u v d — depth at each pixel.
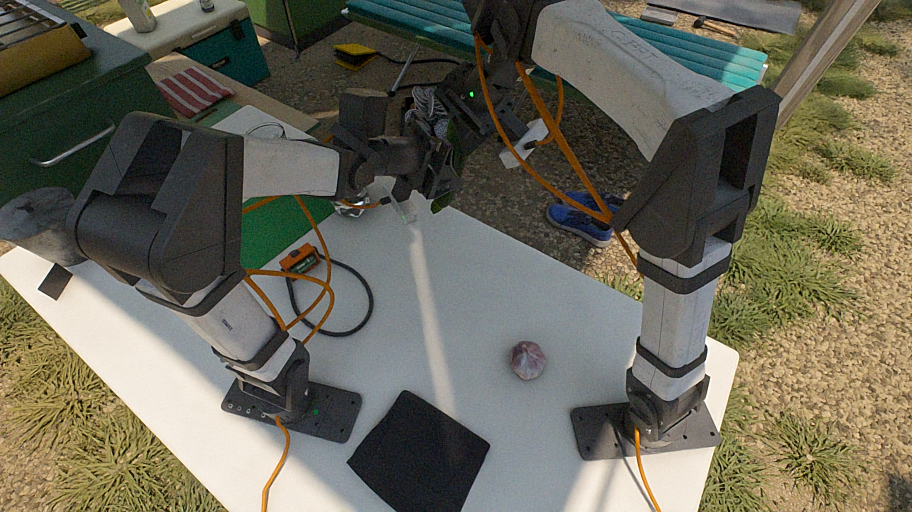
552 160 2.015
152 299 0.347
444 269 0.750
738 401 1.308
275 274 0.396
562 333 0.674
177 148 0.332
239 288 0.390
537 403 0.608
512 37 0.422
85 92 0.852
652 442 0.502
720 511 1.136
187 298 0.323
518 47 0.424
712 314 1.487
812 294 1.532
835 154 2.026
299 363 0.513
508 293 0.719
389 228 0.808
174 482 1.199
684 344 0.415
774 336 1.457
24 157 0.818
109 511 1.138
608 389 0.619
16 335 1.463
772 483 1.186
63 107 0.833
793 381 1.367
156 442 1.244
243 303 0.403
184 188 0.288
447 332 0.676
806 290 1.549
